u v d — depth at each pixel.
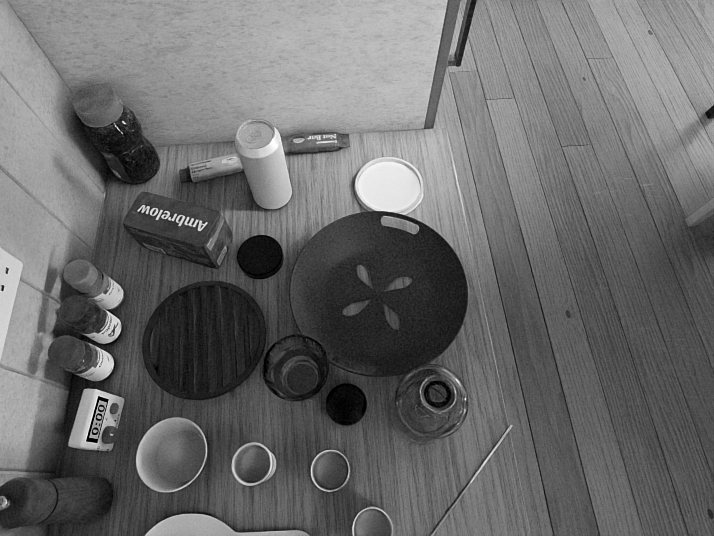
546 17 2.331
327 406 0.628
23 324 0.568
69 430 0.631
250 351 0.679
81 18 0.605
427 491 0.601
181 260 0.742
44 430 0.591
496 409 0.645
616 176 1.912
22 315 0.567
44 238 0.623
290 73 0.719
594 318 1.648
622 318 1.648
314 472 0.571
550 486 1.416
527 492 1.409
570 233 1.796
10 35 0.578
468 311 0.706
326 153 0.833
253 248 0.732
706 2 2.396
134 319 0.700
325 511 0.591
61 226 0.665
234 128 0.818
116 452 0.620
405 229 0.767
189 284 0.706
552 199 1.862
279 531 0.572
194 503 0.594
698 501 1.396
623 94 2.108
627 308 1.664
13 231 0.563
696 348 1.601
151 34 0.637
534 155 1.956
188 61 0.683
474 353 0.679
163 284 0.724
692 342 1.611
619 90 2.118
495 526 0.583
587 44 2.247
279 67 0.707
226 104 0.766
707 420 1.499
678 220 1.822
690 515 1.379
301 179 0.809
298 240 0.758
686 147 1.979
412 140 0.846
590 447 1.464
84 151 0.743
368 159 0.828
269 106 0.778
